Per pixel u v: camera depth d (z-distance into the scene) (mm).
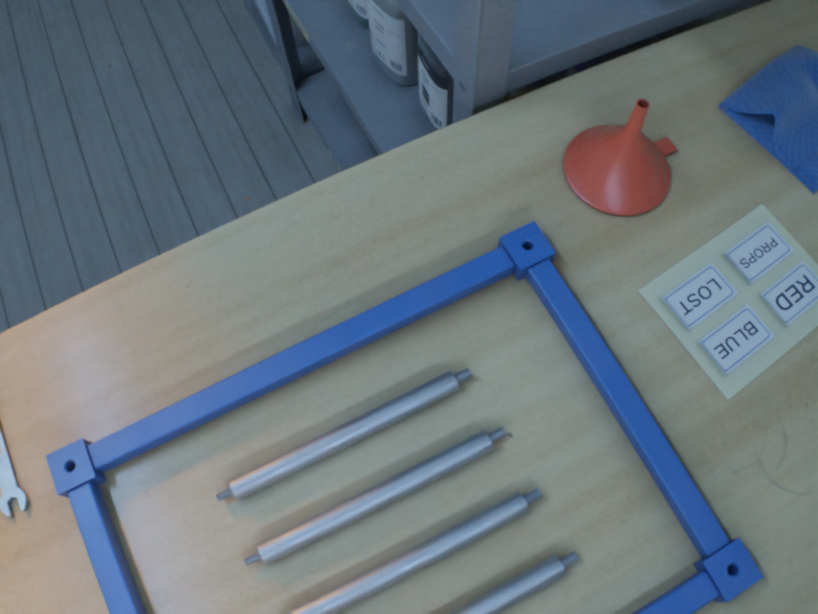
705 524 448
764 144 590
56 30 1858
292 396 507
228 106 1717
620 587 450
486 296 536
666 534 463
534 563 458
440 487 480
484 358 517
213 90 1740
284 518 473
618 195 552
